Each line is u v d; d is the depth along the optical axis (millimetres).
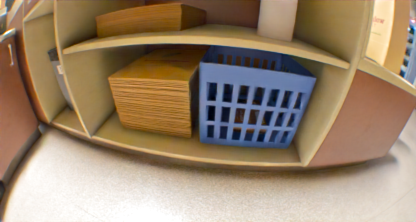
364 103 301
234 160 468
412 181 319
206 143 523
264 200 456
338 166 548
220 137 545
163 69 493
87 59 403
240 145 518
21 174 222
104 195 384
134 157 561
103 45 276
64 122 495
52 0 202
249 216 405
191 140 528
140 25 335
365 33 209
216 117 459
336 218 351
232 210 424
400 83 246
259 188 498
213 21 758
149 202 412
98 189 395
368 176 479
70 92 344
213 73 385
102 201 362
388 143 388
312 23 424
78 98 385
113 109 609
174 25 337
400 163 482
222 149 505
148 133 534
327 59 267
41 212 178
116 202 378
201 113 456
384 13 286
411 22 1004
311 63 452
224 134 560
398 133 355
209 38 269
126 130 531
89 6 329
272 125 463
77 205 305
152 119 505
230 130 483
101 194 383
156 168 536
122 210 360
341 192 443
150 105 476
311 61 452
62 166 408
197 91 583
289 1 299
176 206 418
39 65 356
